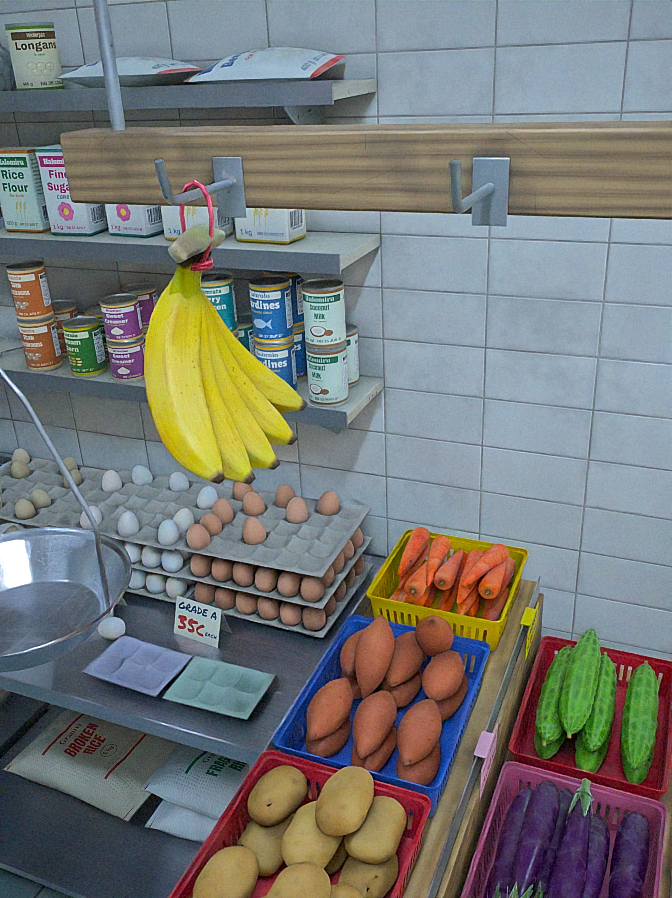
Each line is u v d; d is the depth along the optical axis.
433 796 1.100
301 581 1.626
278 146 0.551
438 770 1.199
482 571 1.464
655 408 1.476
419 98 1.412
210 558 1.663
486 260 1.483
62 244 1.589
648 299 1.404
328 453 1.790
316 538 1.665
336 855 1.039
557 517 1.640
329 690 1.209
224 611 1.663
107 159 0.606
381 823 1.006
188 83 1.563
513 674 1.409
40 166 1.611
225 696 1.451
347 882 0.991
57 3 1.599
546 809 1.191
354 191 0.544
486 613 1.474
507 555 1.514
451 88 1.386
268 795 1.048
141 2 1.533
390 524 1.804
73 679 1.534
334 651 1.345
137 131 0.595
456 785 1.176
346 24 1.409
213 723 1.417
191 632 1.621
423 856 1.077
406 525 1.789
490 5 1.312
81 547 1.118
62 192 1.616
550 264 1.443
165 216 1.547
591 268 1.419
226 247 1.499
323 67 1.338
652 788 1.349
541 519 1.656
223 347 0.595
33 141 1.751
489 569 1.481
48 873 1.862
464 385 1.600
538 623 1.587
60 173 1.601
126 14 1.554
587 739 1.332
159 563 1.711
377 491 1.781
